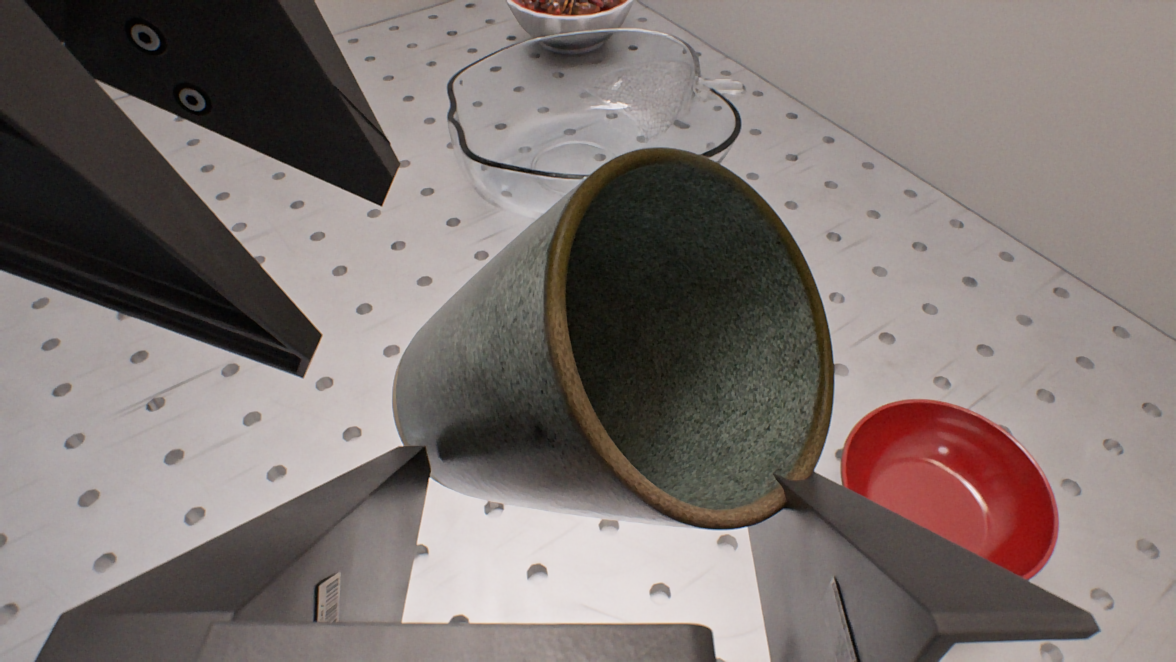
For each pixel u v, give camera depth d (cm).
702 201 16.0
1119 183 51.8
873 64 64.9
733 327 17.8
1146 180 50.2
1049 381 50.7
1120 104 49.5
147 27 14.6
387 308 54.8
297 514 11.4
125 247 11.9
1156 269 52.3
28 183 11.0
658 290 18.8
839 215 62.5
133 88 15.7
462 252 59.0
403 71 77.8
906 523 11.4
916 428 44.9
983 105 57.9
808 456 14.7
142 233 11.6
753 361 17.3
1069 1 49.3
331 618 10.7
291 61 14.9
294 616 9.4
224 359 51.4
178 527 42.9
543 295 11.9
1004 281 57.4
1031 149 56.1
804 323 16.3
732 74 78.0
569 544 42.5
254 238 59.9
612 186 14.4
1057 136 54.0
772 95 75.2
